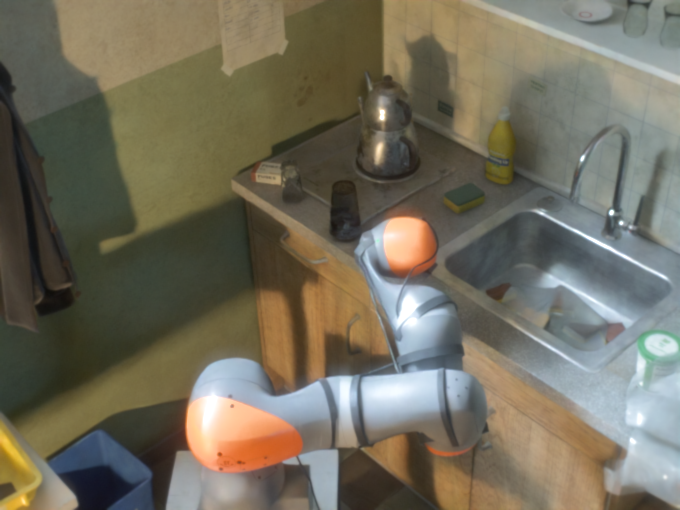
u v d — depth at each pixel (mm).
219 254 2944
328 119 3006
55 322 2630
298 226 2641
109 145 2492
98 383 2841
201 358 3100
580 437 2200
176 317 2939
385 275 2125
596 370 2160
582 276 2600
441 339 1958
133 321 2826
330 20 2825
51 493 2003
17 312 2345
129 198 2613
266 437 1818
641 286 2464
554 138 2642
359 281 2609
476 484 2617
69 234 2532
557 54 2508
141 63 2447
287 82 2818
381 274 2124
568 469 2285
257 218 2878
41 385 2696
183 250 2835
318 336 2916
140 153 2571
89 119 2417
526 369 2175
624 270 2485
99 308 2715
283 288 2948
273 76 2771
